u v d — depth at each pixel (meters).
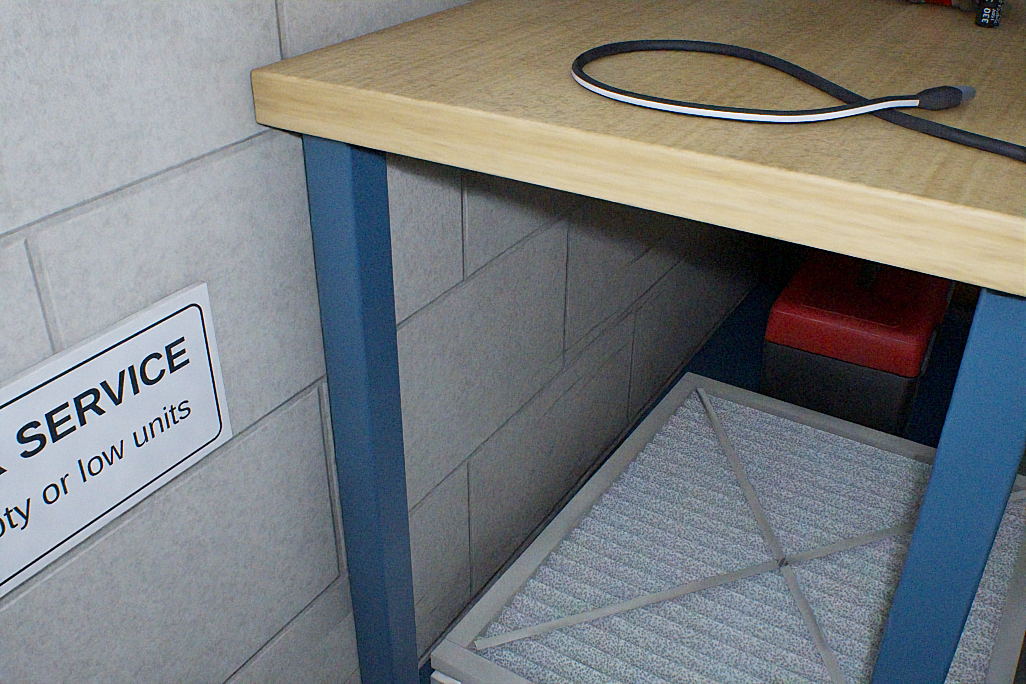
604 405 1.307
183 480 0.653
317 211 0.662
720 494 1.194
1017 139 0.492
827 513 1.173
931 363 1.533
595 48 0.616
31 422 0.525
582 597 1.057
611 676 0.964
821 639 0.987
